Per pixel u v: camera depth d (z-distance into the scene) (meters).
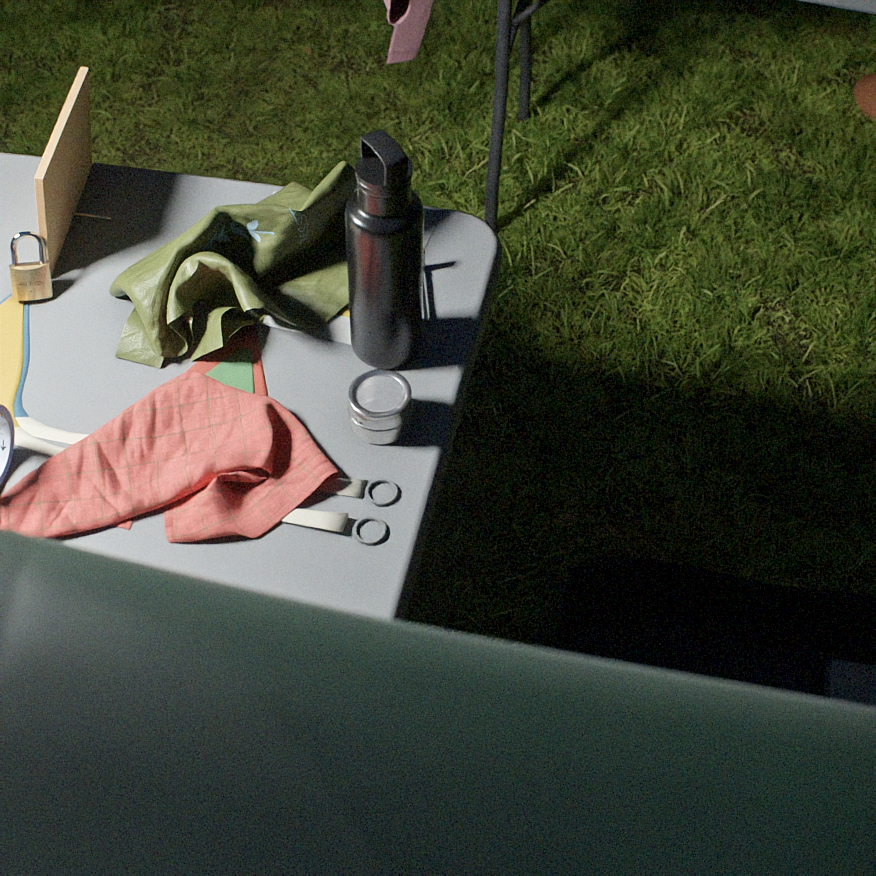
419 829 0.476
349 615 0.550
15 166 1.507
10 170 1.502
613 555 2.024
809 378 2.254
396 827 0.477
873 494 2.057
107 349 1.312
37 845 0.476
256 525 1.167
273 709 0.505
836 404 2.209
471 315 1.336
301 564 1.145
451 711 0.505
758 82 2.775
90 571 0.552
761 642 1.914
